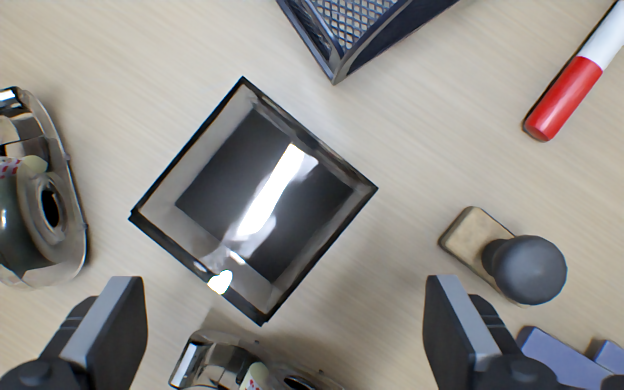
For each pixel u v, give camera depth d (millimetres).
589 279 325
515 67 321
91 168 319
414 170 322
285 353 323
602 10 321
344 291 323
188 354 276
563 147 323
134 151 319
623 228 324
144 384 323
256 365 292
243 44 319
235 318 322
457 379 119
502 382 102
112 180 320
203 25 318
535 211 323
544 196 323
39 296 321
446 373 128
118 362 126
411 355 324
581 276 325
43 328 321
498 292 324
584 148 323
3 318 321
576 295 325
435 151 322
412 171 322
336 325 323
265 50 319
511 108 322
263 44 319
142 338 146
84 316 131
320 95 320
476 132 322
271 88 320
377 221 322
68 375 103
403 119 321
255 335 323
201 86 319
